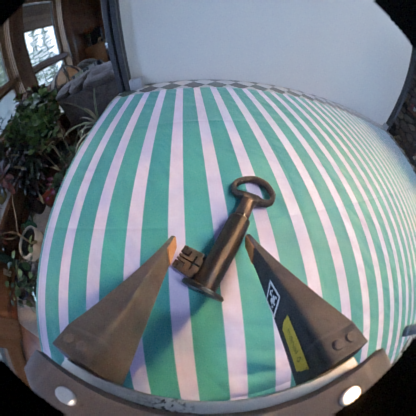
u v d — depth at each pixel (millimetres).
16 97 592
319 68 348
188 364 83
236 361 84
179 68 394
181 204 177
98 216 167
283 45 308
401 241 116
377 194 181
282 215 167
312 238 149
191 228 161
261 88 405
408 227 126
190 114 288
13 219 843
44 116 720
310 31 233
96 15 1436
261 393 53
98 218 165
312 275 126
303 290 51
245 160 215
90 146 245
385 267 104
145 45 310
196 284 99
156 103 325
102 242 149
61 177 1050
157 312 113
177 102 323
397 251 109
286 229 158
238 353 89
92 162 220
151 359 84
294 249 144
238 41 319
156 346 93
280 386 55
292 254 141
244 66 392
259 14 228
